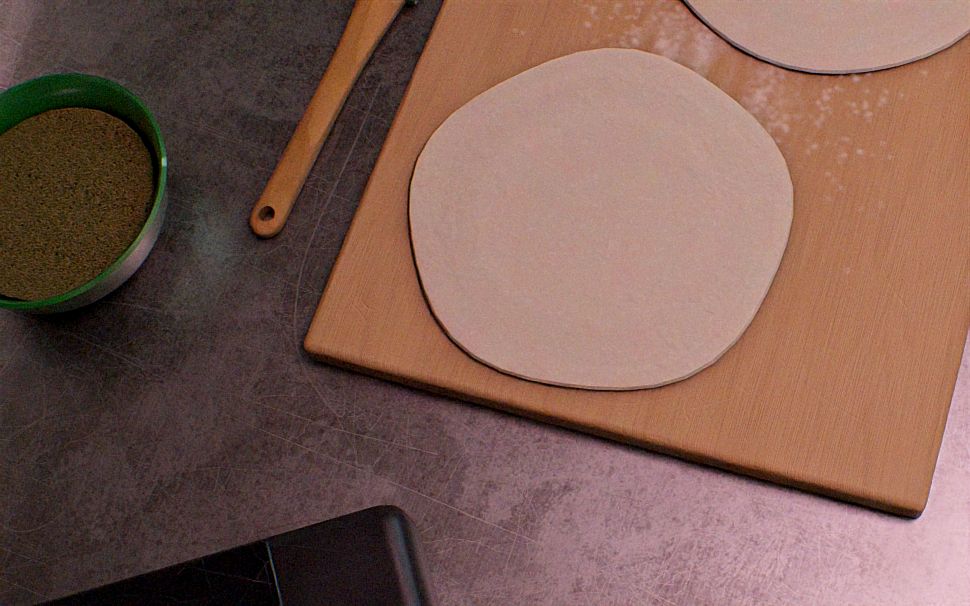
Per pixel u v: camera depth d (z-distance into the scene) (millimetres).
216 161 776
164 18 807
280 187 761
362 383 734
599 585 701
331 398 732
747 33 774
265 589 642
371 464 720
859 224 744
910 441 706
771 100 767
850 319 727
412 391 733
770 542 708
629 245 732
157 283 752
